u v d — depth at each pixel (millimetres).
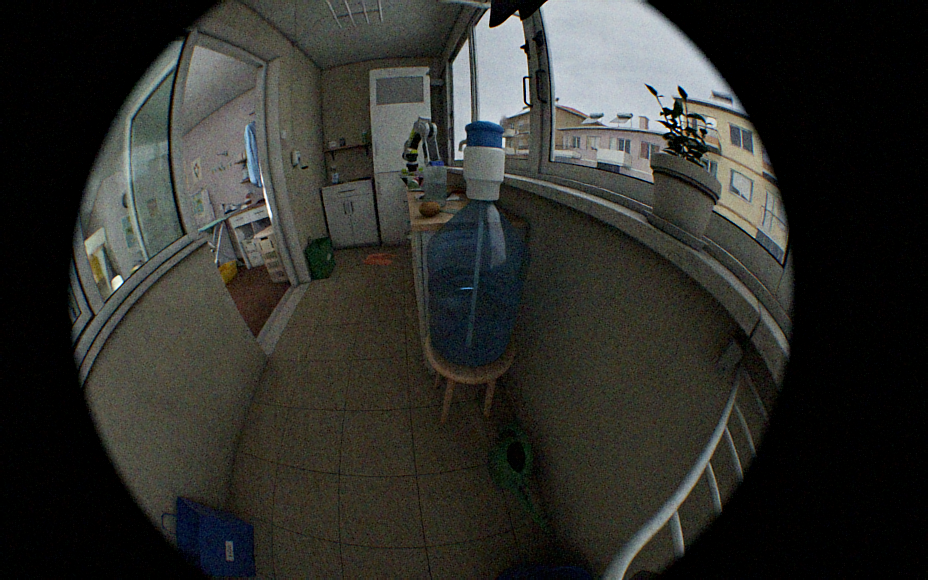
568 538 263
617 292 333
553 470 492
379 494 572
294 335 1321
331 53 1079
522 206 687
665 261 205
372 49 1201
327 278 1987
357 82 1627
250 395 840
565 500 375
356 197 2218
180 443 246
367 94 1760
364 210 2323
